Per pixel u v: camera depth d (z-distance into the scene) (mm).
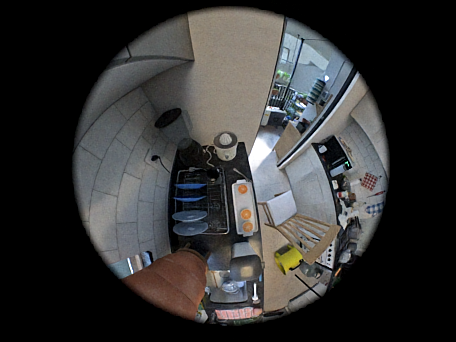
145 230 182
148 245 154
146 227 194
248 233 385
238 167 595
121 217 99
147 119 261
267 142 1866
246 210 435
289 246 796
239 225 421
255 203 483
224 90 310
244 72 227
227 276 328
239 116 470
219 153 547
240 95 341
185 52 79
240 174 572
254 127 563
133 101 143
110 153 95
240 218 441
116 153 120
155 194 318
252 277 149
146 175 277
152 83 167
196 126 498
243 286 254
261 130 2062
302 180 998
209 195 500
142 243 133
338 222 289
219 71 218
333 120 370
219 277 321
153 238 202
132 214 152
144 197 241
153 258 134
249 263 190
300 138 883
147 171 286
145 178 268
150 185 295
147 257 109
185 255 202
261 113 451
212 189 523
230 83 278
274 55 130
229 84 283
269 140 1898
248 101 375
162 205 351
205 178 557
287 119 1806
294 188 1187
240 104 393
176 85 231
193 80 235
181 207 466
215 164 608
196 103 352
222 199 490
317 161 705
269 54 132
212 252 338
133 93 125
